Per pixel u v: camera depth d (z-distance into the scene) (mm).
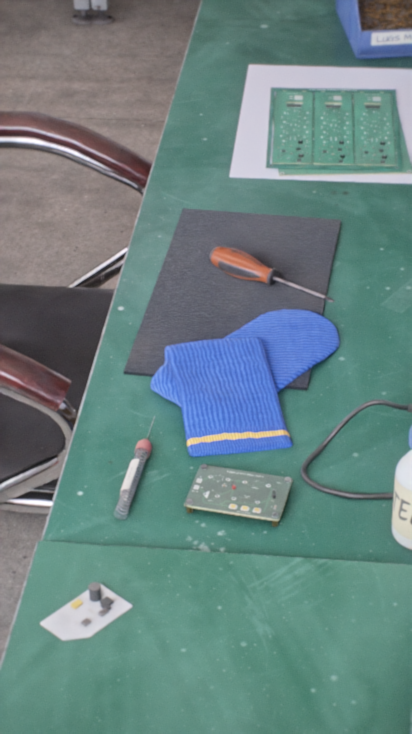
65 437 1876
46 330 2231
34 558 1279
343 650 1192
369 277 1636
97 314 2252
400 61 2060
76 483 1371
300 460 1393
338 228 1710
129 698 1156
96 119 3724
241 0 2229
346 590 1245
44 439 2018
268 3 2219
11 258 3223
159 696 1157
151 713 1144
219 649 1195
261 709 1146
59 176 3501
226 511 1324
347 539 1309
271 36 2128
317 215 1740
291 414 1448
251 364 1480
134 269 1653
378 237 1700
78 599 1234
